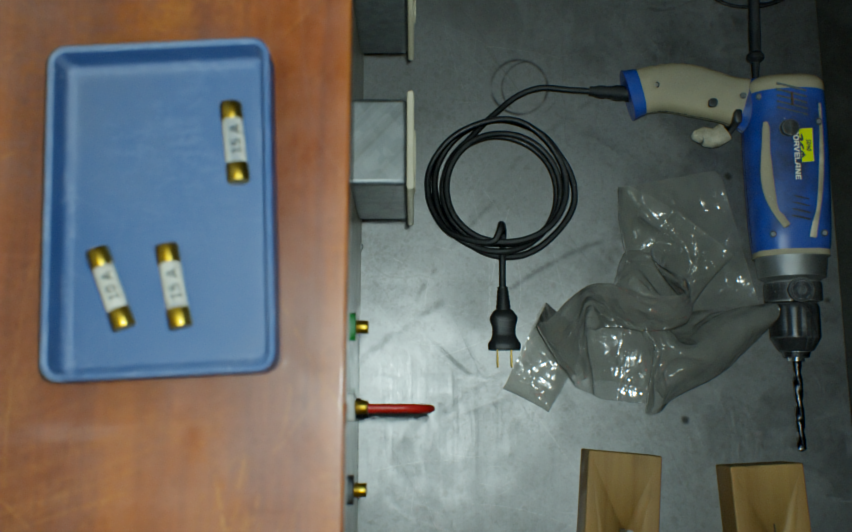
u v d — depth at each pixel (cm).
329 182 40.4
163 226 39.6
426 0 86.6
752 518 74.3
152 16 41.9
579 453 78.9
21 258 39.8
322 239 40.0
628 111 84.5
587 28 86.2
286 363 39.0
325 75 41.4
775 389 80.0
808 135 77.0
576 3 86.7
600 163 83.7
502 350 80.0
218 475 38.1
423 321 81.0
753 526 74.2
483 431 79.2
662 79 80.9
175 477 38.1
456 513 77.9
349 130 41.1
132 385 38.8
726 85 80.1
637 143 84.1
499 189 83.2
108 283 38.2
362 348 80.5
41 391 38.7
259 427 38.5
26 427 38.4
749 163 79.5
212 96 40.7
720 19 86.4
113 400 38.6
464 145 82.1
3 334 39.1
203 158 40.2
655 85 80.9
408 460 78.7
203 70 41.0
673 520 77.9
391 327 80.9
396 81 85.1
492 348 78.8
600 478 74.8
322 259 39.8
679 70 81.0
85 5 42.0
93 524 37.7
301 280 39.6
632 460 75.1
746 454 79.0
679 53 85.8
